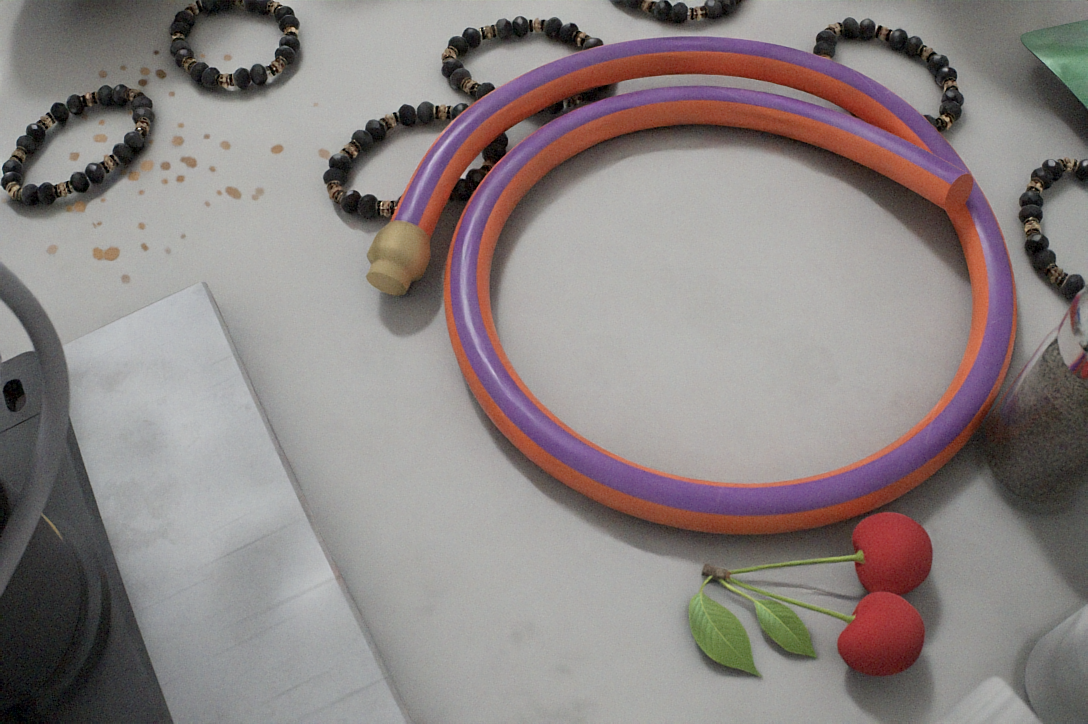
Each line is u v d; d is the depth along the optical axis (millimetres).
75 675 275
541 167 395
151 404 341
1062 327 274
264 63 453
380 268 363
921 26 448
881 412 345
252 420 336
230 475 326
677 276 379
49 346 227
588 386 356
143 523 318
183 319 359
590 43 436
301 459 346
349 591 320
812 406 347
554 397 354
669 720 295
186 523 317
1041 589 308
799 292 372
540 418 332
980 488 328
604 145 415
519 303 375
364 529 331
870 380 352
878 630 283
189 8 467
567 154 402
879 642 282
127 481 326
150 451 332
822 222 389
